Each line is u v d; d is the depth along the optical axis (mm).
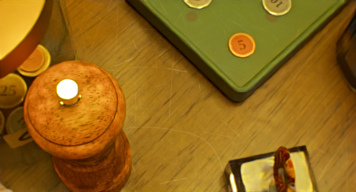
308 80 387
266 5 401
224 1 403
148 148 364
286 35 394
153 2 400
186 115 374
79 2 403
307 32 376
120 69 384
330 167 364
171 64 387
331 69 391
